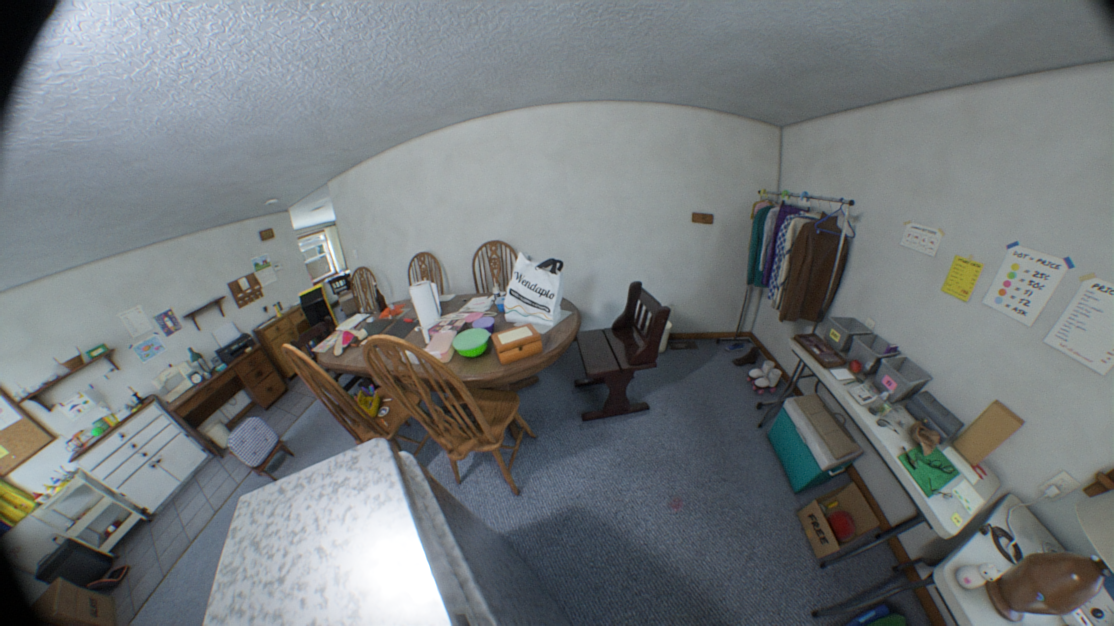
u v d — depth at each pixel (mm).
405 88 761
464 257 2196
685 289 2270
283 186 1149
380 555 229
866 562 457
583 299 2382
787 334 1818
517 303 1365
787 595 513
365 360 699
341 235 2015
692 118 1456
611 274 2241
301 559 163
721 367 2092
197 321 801
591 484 1264
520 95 1237
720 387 1872
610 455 1437
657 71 930
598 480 1286
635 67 909
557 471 1348
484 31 517
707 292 2268
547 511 1117
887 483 623
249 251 1374
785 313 1308
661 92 1219
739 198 1770
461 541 370
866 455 827
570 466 1379
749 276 1751
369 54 411
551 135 1621
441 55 598
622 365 1476
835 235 1003
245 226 1252
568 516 1091
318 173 1334
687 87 1081
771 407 1349
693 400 1785
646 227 2000
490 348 1194
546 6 430
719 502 1055
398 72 605
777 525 838
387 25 317
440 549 308
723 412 1638
